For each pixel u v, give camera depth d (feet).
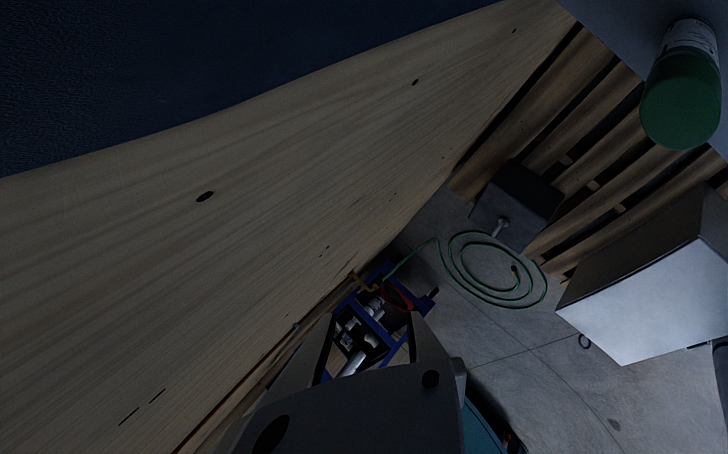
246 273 1.347
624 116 4.406
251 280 1.474
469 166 5.581
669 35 1.255
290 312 3.406
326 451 0.311
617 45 1.615
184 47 0.392
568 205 5.564
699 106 0.847
